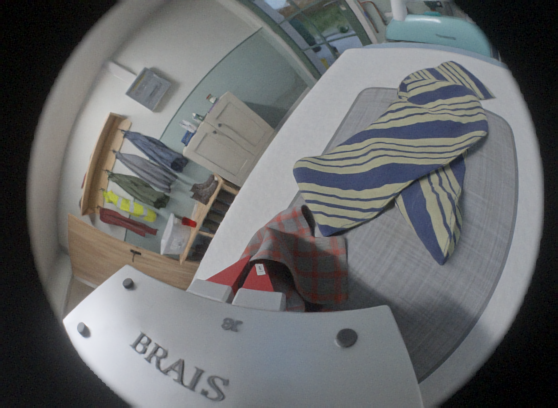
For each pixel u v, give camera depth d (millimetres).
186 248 1486
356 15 563
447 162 73
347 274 108
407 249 87
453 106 76
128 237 1265
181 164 1402
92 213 838
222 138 1272
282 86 1745
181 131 1327
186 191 1603
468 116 64
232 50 1197
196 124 1394
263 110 1761
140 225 1337
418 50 122
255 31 1179
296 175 165
